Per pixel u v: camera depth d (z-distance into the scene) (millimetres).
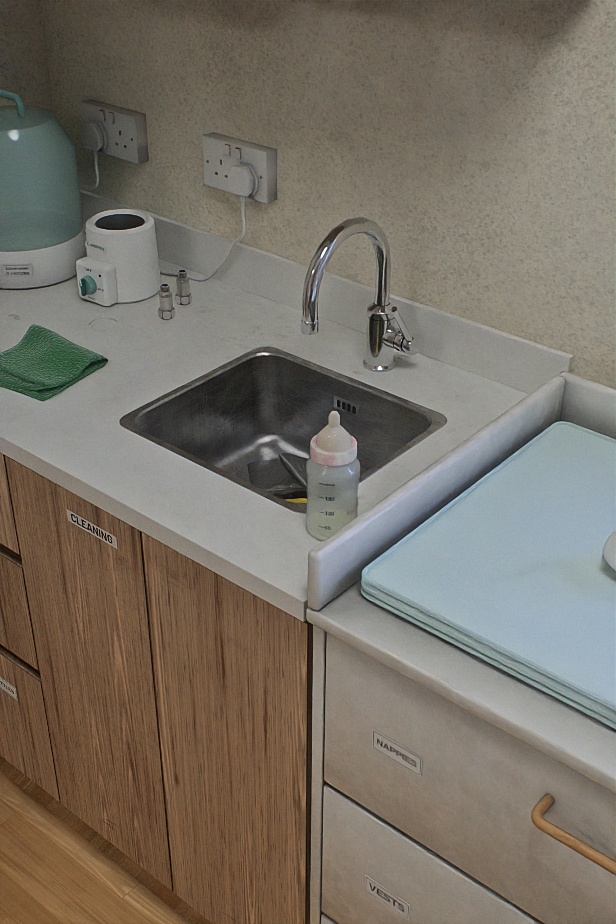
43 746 2010
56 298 1992
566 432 1554
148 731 1727
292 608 1321
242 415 1845
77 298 1993
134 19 1948
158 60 1951
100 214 1978
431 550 1325
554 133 1524
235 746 1577
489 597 1253
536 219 1597
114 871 2064
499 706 1164
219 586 1440
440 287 1757
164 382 1738
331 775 1418
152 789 1800
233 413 1825
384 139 1710
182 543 1415
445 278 1743
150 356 1810
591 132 1489
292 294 1953
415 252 1760
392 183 1734
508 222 1629
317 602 1278
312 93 1763
